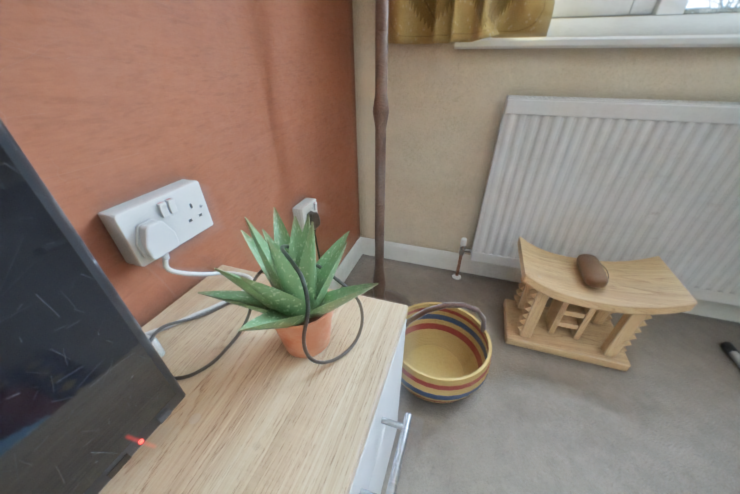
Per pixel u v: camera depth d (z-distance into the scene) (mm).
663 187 919
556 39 851
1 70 302
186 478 305
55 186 358
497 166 1033
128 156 428
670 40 783
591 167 948
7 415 184
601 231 1047
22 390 188
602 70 887
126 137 421
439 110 1081
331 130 1008
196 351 435
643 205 960
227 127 588
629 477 729
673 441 797
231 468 312
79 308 210
